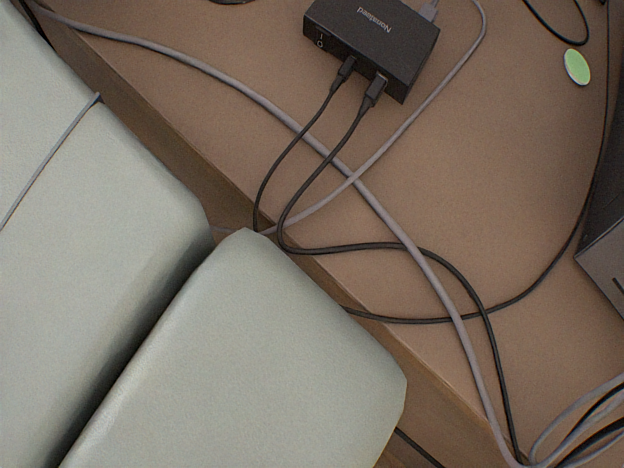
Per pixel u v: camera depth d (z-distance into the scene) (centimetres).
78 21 44.6
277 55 43.4
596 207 36.5
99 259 18.0
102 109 20.1
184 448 16.1
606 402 34.5
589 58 45.7
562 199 40.2
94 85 60.4
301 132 39.5
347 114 41.8
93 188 18.8
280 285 18.6
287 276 19.1
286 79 42.7
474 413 35.2
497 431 33.6
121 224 18.4
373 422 16.8
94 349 17.1
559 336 36.5
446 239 38.8
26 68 20.6
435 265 38.1
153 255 18.2
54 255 18.0
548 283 37.9
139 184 18.9
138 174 19.1
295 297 18.5
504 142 41.7
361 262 38.0
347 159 40.6
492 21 45.9
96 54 43.5
